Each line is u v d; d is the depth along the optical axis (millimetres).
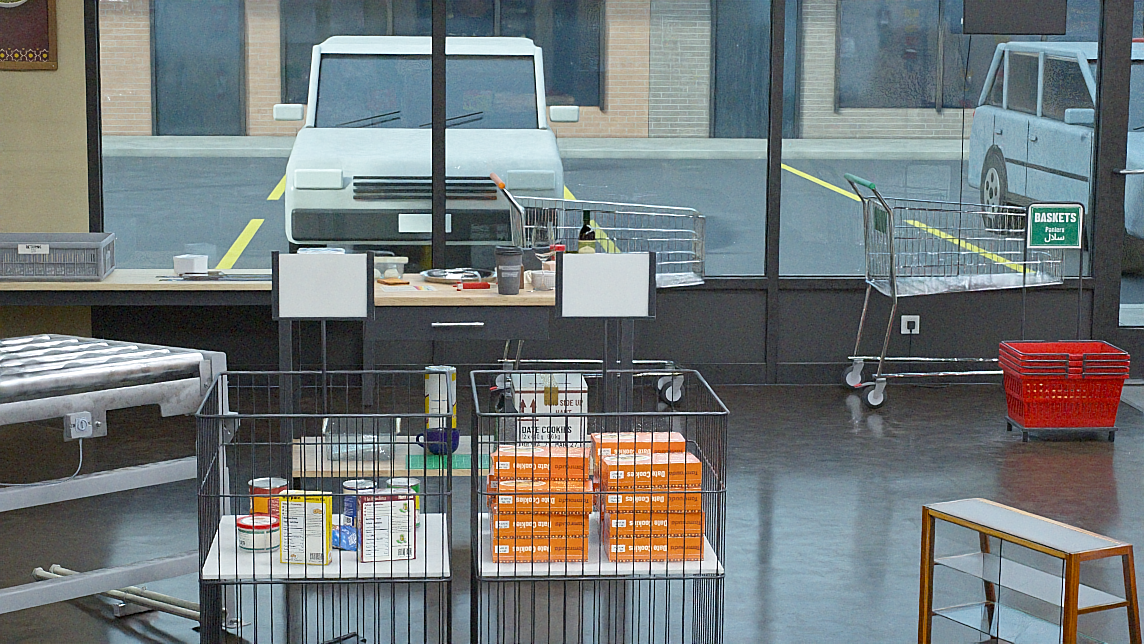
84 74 9431
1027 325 9950
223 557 5079
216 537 5268
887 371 9911
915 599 6296
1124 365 8556
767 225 9808
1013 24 9641
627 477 5041
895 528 7156
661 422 8947
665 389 9306
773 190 9744
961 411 9257
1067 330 9968
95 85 9441
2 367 5538
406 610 6131
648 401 9422
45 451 8253
